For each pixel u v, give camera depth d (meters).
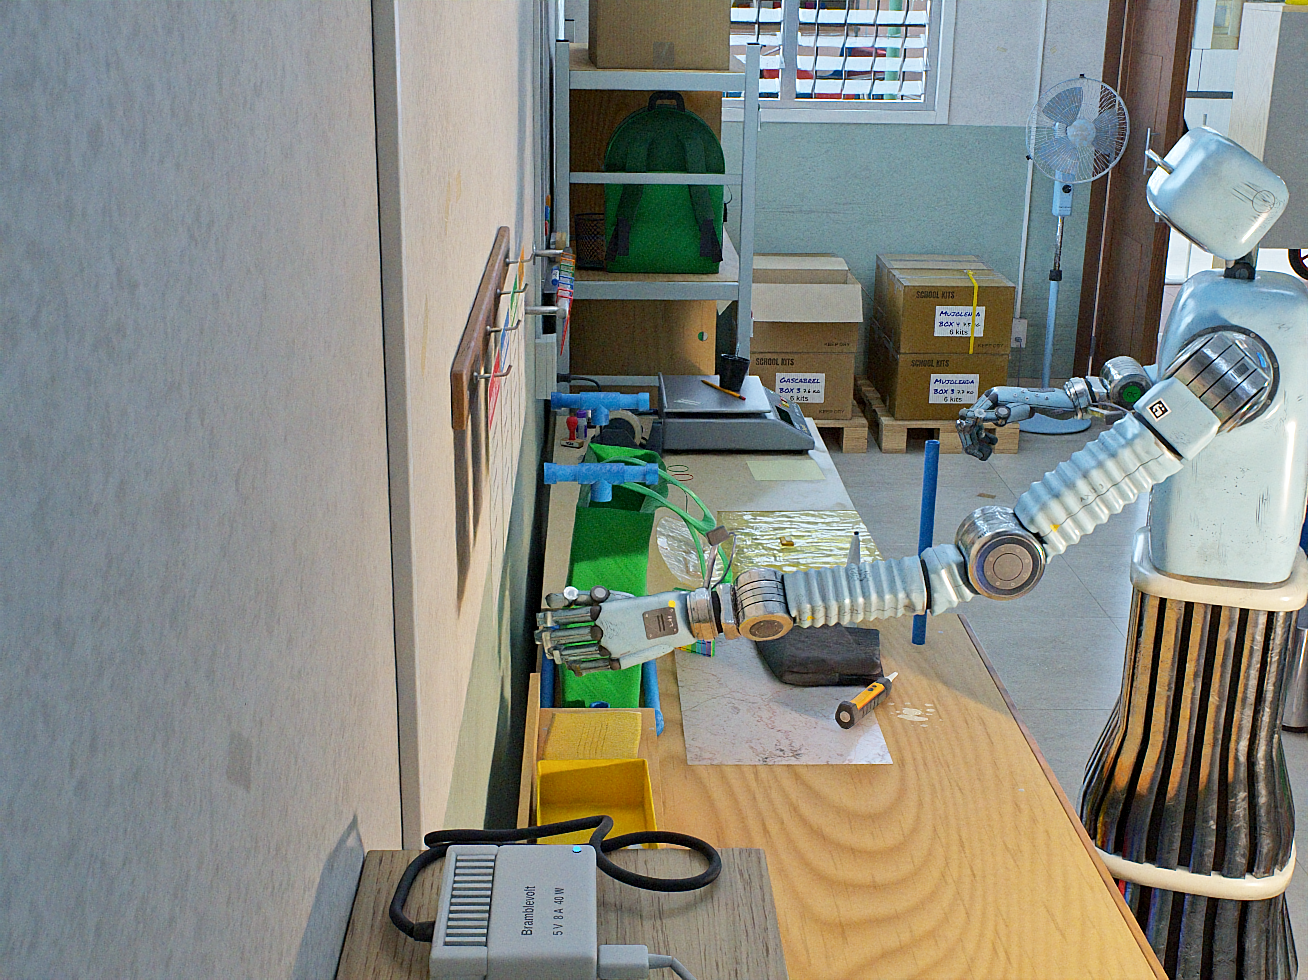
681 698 2.360
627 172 3.719
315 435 0.661
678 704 2.344
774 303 5.970
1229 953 2.140
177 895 0.442
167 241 0.429
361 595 0.795
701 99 4.175
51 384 0.337
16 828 0.317
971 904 1.860
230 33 0.502
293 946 0.615
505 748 2.154
